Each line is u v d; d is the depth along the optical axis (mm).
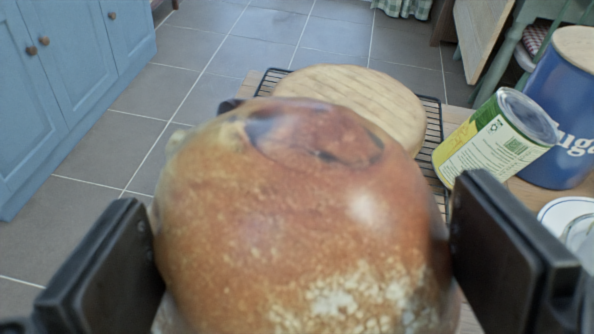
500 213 82
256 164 92
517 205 82
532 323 73
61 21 1505
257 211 87
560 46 404
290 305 84
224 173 94
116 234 90
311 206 86
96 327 77
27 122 1438
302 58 2396
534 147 376
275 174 90
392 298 87
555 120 421
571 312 66
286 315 84
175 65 2253
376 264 85
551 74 413
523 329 73
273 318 84
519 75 2438
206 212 91
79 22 1606
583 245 232
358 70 535
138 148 1773
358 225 86
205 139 102
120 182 1630
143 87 2089
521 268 72
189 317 93
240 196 89
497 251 81
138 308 96
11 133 1375
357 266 85
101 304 79
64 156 1694
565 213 432
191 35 2500
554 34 423
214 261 88
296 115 101
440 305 93
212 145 99
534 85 438
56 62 1532
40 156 1538
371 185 90
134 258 96
